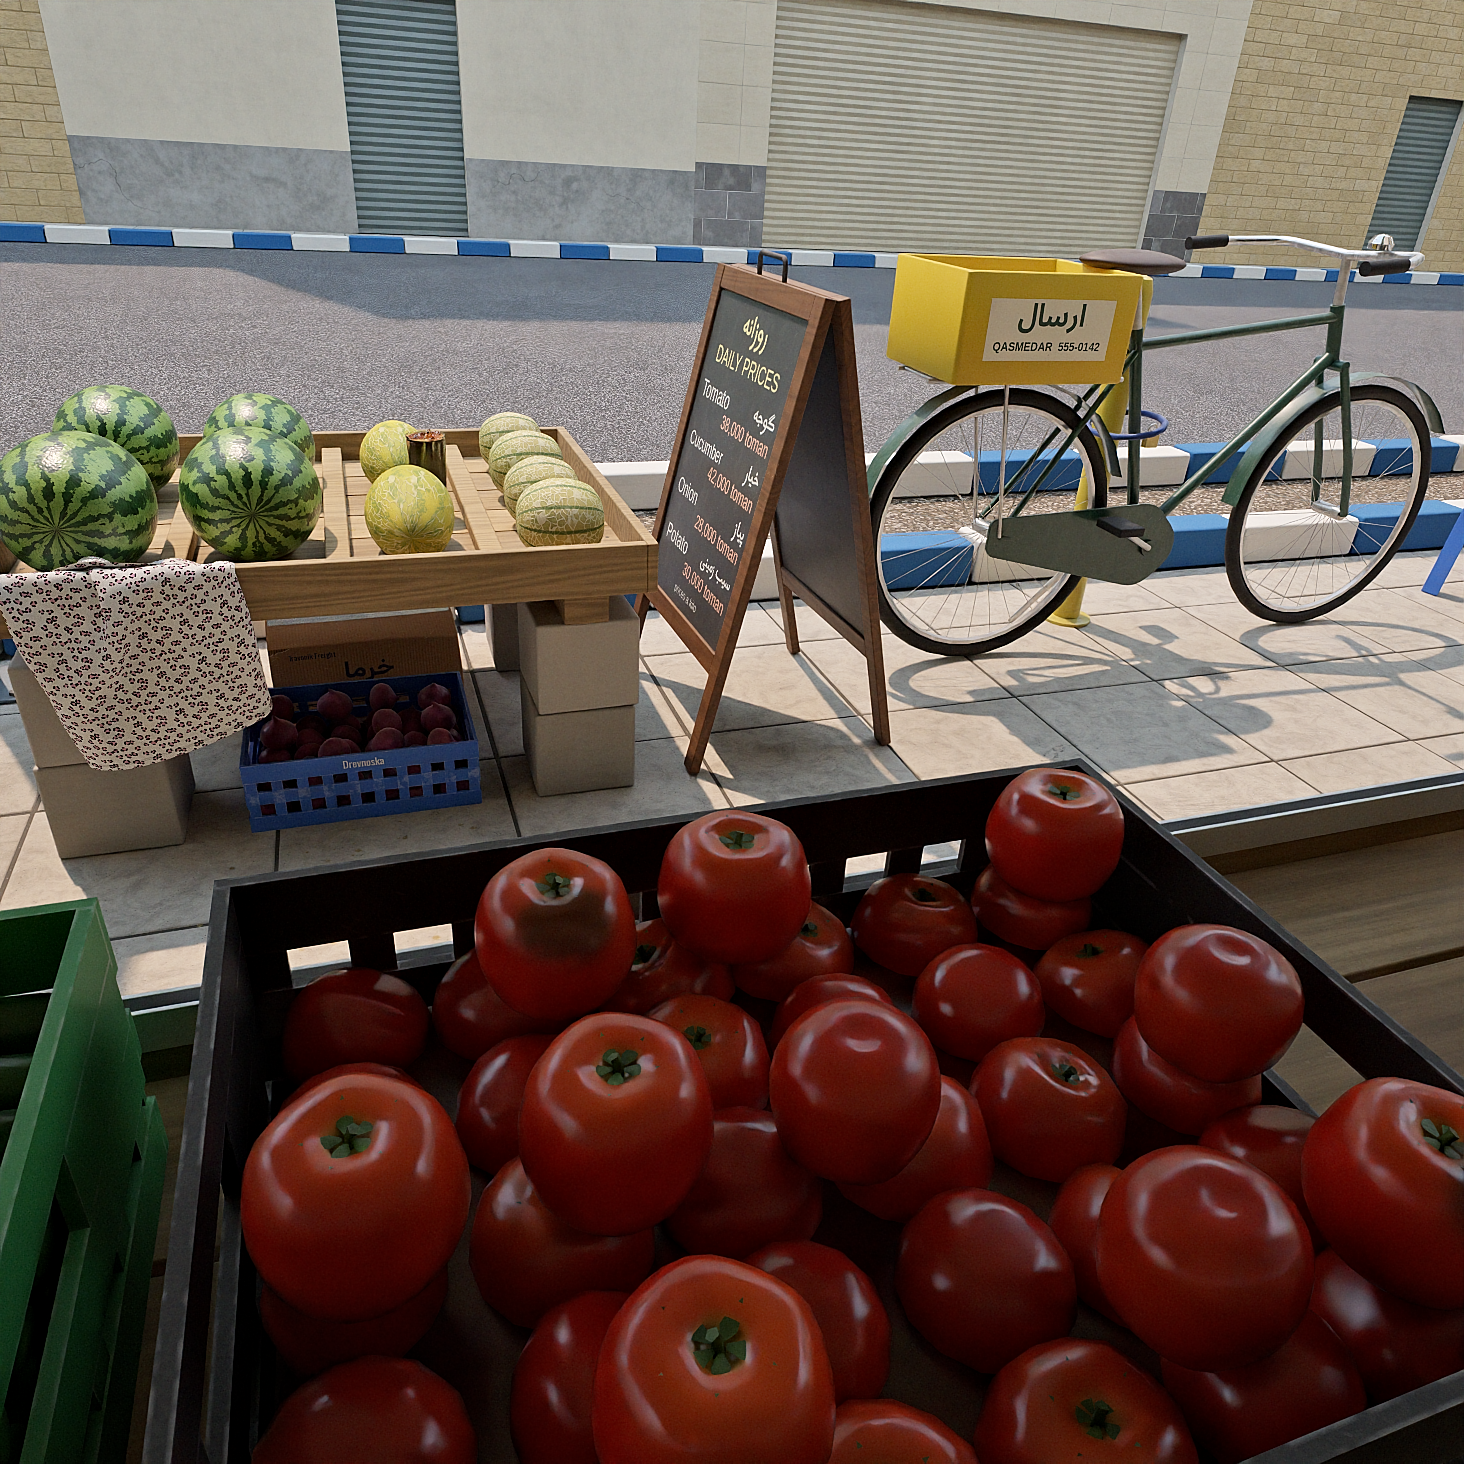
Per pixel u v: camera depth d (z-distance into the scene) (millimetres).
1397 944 640
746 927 412
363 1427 274
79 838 1775
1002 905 501
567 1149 302
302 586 1660
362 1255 275
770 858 415
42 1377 306
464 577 1739
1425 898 684
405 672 2253
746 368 2052
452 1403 289
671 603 2294
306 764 1856
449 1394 291
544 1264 321
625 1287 332
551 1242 324
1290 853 708
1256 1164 370
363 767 1894
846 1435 281
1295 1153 369
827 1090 327
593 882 397
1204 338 2509
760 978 456
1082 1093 394
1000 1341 318
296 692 2091
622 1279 330
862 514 2002
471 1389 309
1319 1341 309
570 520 1817
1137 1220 295
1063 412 2472
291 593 1659
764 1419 234
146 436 1949
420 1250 284
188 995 493
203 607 1614
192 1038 490
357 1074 311
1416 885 696
